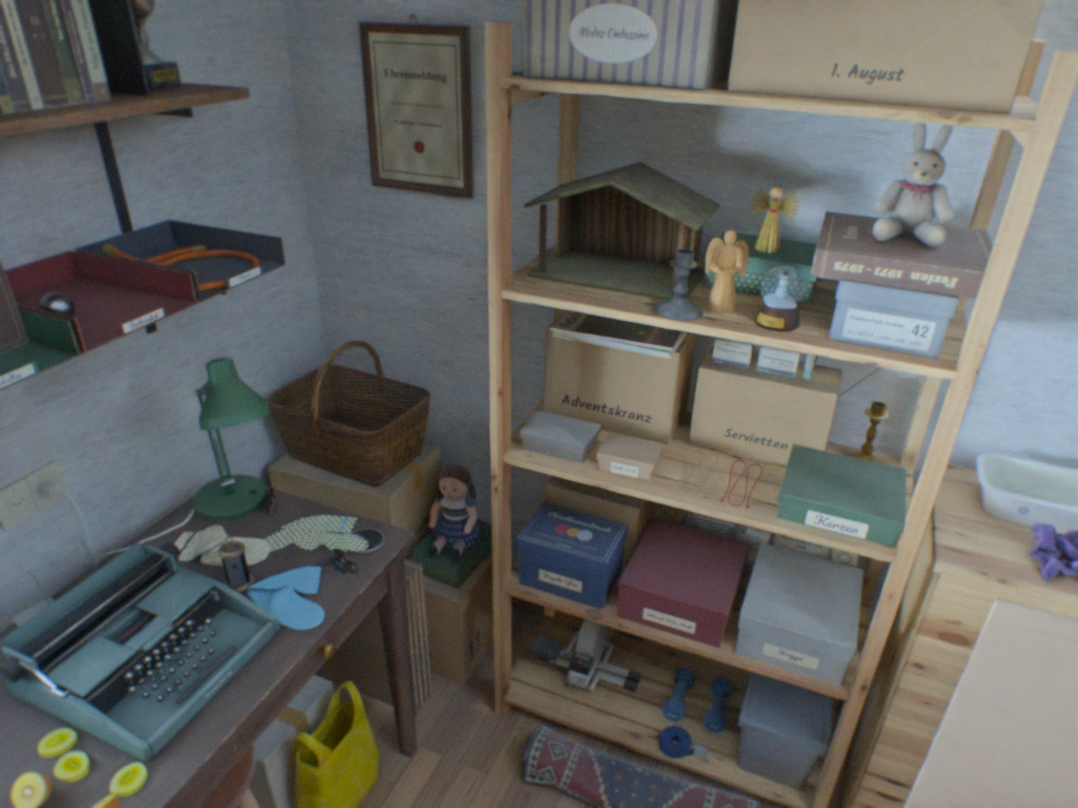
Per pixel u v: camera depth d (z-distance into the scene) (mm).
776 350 1651
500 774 2012
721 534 1980
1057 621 872
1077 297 1501
